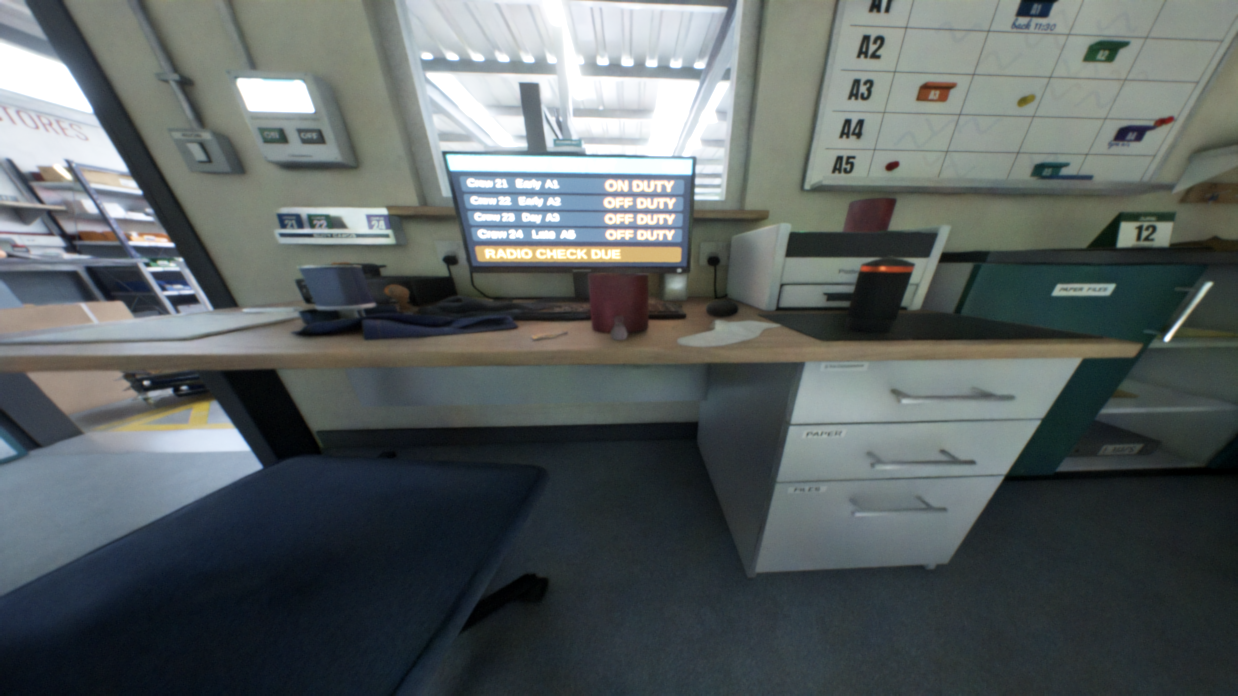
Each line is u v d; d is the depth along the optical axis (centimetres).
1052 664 59.8
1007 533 88.9
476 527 42.3
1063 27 82.6
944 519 67.6
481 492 48.9
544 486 53.1
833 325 57.5
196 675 26.5
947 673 58.4
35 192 290.6
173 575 35.1
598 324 51.5
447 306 58.9
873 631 65.1
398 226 95.6
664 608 69.3
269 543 39.9
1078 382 87.0
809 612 68.6
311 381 116.8
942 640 63.6
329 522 43.2
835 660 60.3
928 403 53.9
